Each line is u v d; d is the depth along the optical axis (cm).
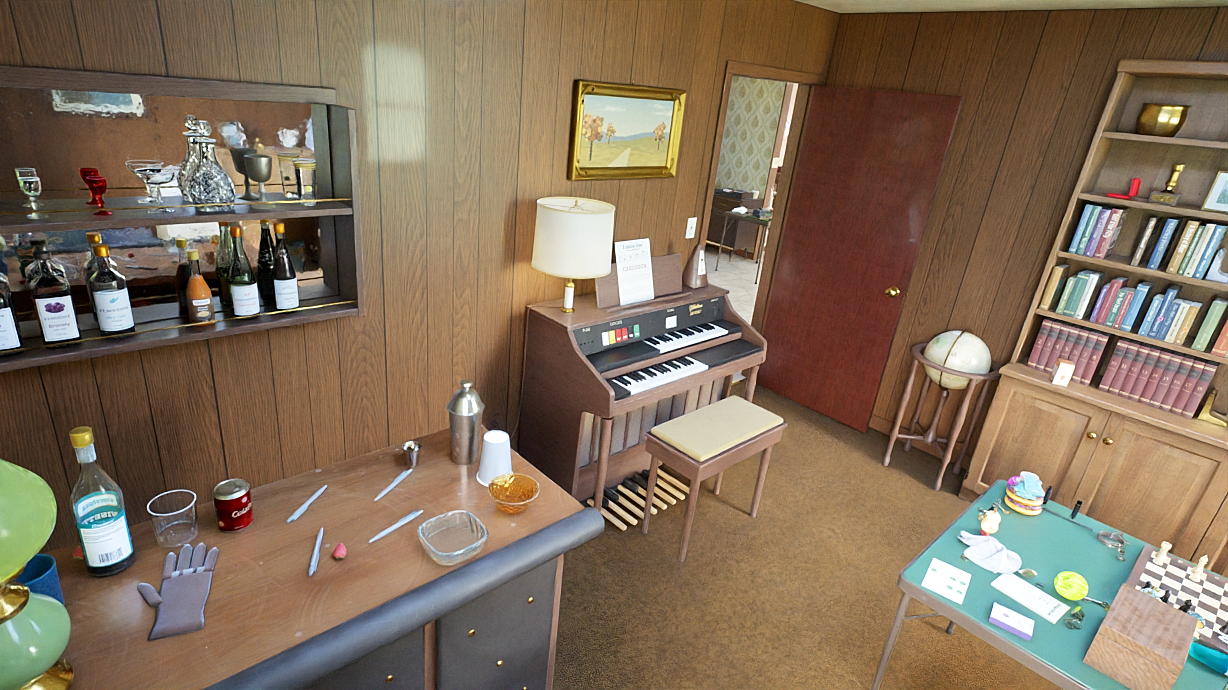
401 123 229.5
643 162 315.8
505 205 270.9
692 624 249.2
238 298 202.3
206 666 102.9
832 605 265.6
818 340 418.5
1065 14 305.9
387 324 252.9
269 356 226.4
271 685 99.9
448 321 271.6
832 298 405.6
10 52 159.2
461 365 284.1
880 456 383.2
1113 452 292.6
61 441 193.8
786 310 432.2
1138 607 159.6
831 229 397.6
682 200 345.8
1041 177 324.4
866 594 273.4
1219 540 270.7
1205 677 157.1
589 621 246.0
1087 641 164.3
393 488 149.9
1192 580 188.7
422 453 164.5
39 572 108.9
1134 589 165.7
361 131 221.2
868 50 375.6
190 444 218.8
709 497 328.5
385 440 270.9
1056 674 155.0
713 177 354.5
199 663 103.3
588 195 299.9
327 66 207.2
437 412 284.1
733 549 292.5
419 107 231.9
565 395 283.5
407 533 136.0
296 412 240.2
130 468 209.0
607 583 265.5
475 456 162.4
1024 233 334.3
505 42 245.7
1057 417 305.8
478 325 282.9
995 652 250.4
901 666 239.8
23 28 159.3
